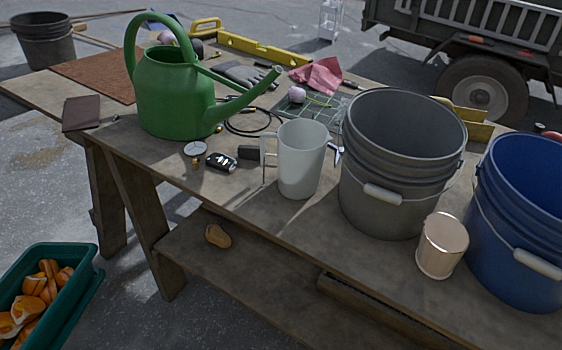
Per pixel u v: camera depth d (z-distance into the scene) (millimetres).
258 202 682
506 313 565
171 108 754
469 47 2453
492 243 566
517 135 668
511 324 550
